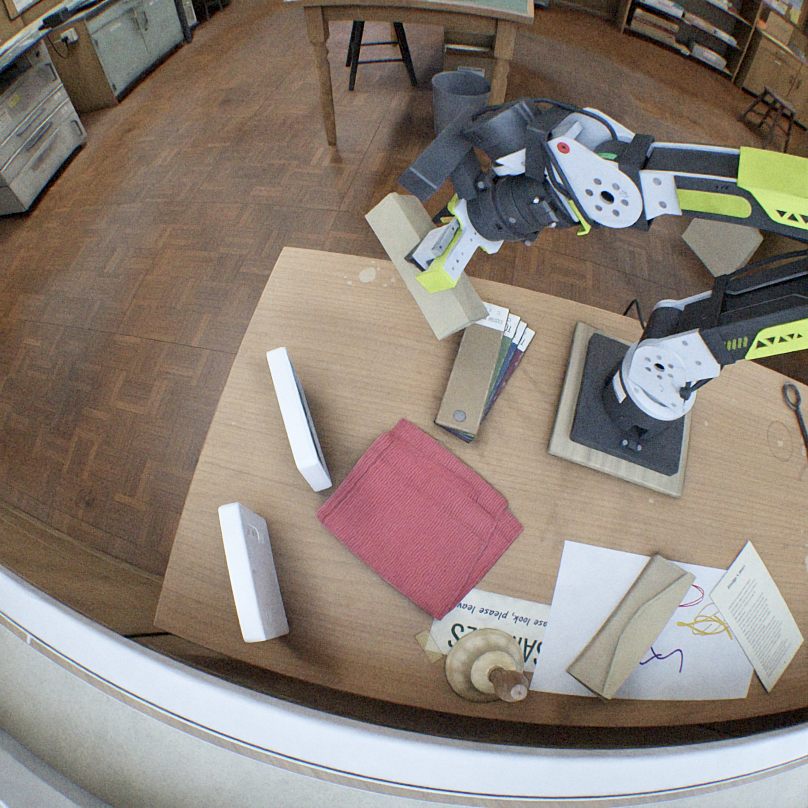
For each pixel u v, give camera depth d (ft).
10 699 0.929
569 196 1.043
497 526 1.645
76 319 4.878
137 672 0.999
